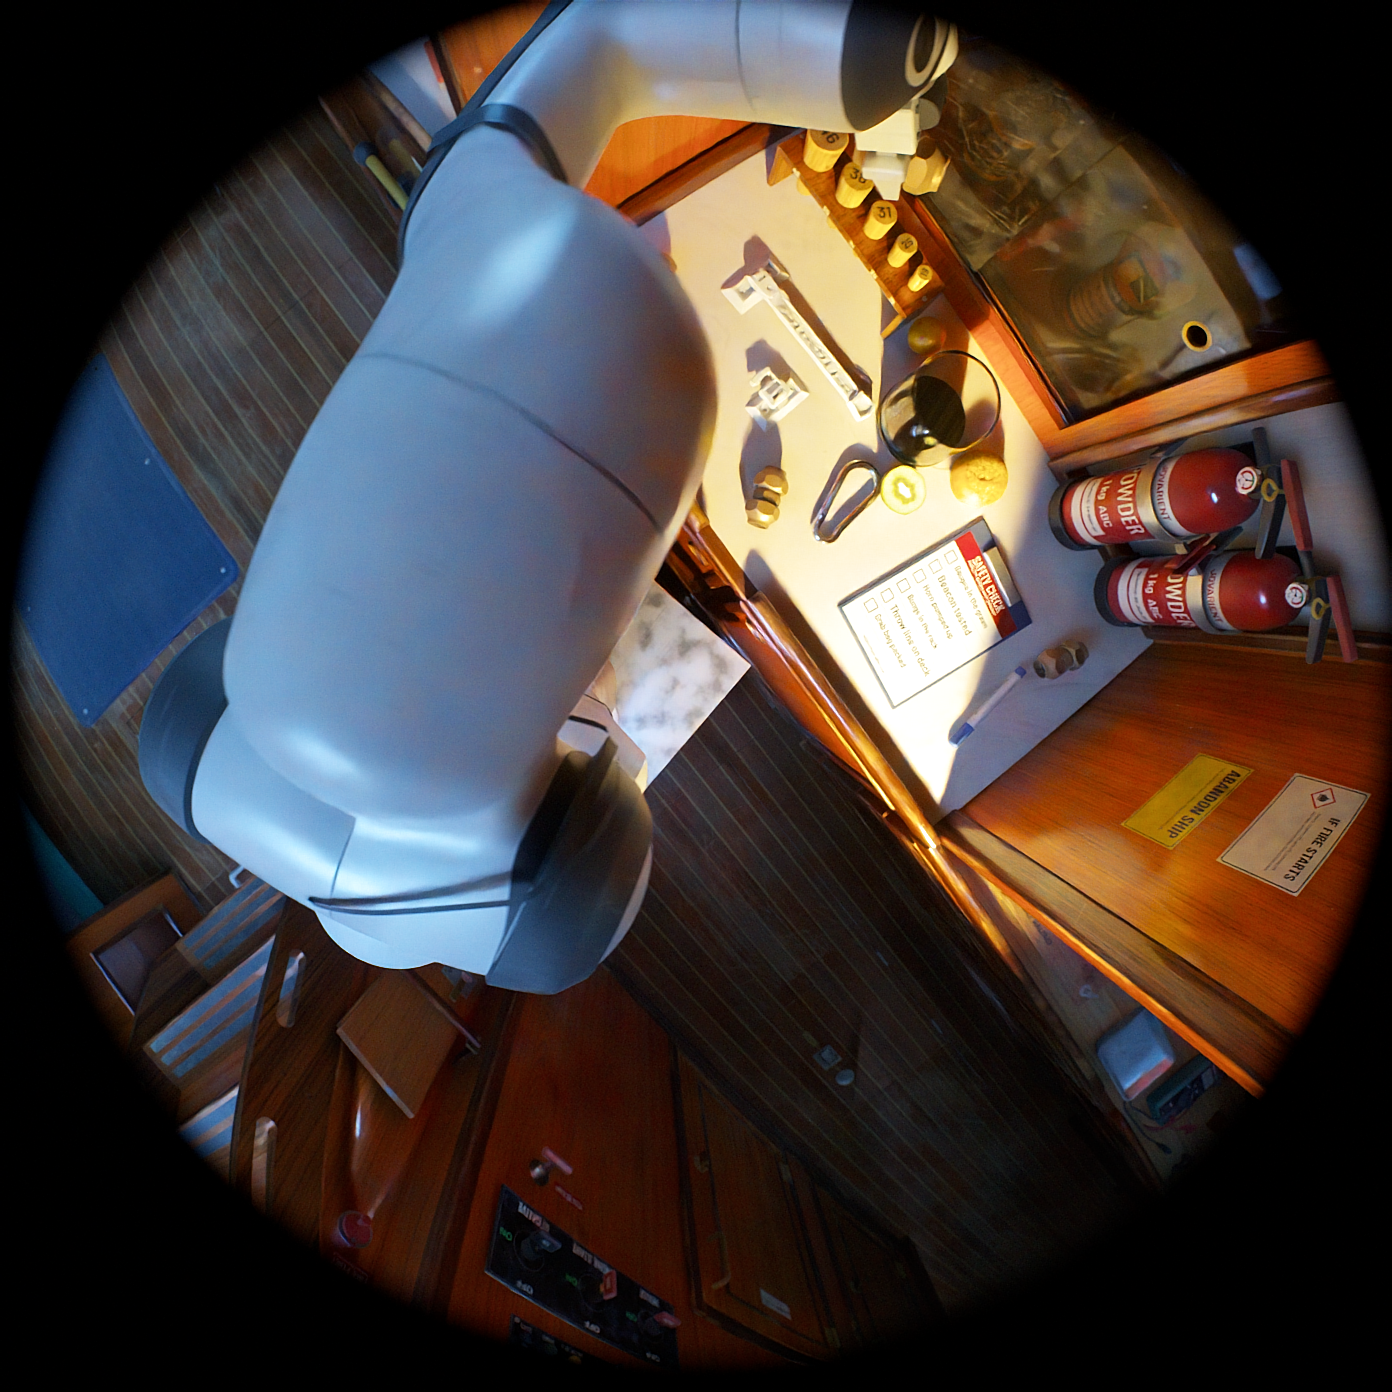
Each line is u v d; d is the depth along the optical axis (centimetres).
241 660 13.7
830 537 73.3
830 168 62.3
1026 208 68.4
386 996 101.6
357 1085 88.6
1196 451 53.9
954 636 77.1
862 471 73.8
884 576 75.6
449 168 18.2
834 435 72.9
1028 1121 197.5
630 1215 100.1
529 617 14.7
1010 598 76.6
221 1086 99.0
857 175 59.5
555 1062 116.4
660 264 16.0
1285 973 35.9
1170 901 48.4
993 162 62.9
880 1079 187.7
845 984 181.7
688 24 21.0
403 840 19.8
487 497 13.6
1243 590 54.6
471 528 13.6
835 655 76.2
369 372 13.9
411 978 107.4
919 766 79.1
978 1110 194.0
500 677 14.8
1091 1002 91.9
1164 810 56.8
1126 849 56.5
